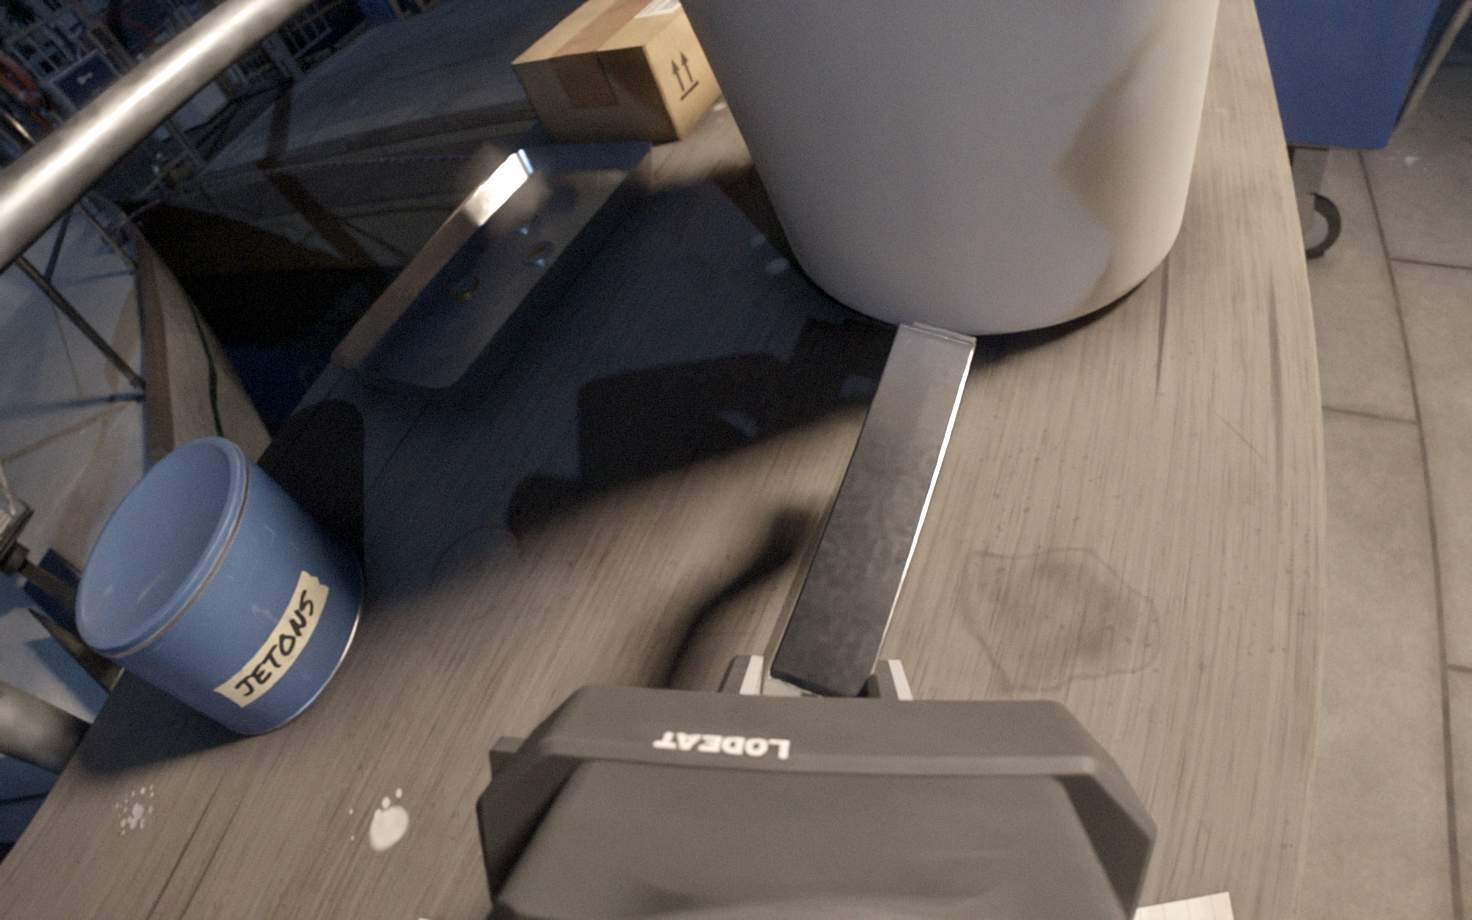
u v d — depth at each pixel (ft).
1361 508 3.374
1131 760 0.795
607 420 1.366
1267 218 1.200
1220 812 0.726
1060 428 1.084
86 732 1.377
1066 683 0.873
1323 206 4.039
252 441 6.469
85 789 1.222
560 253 1.561
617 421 1.357
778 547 1.109
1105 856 0.385
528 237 1.788
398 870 0.966
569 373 1.475
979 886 0.297
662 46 1.760
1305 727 0.741
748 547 1.124
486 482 1.366
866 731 0.424
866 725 0.432
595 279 1.639
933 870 0.311
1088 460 1.039
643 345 1.458
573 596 1.162
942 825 0.345
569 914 0.284
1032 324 1.156
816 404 1.246
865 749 0.404
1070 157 0.899
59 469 4.755
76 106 11.804
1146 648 0.864
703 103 1.950
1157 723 0.808
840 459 1.168
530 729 1.047
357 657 1.216
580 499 1.274
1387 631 2.992
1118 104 0.844
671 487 1.232
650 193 1.790
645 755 0.406
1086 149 0.892
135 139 1.303
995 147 0.891
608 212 1.666
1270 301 1.096
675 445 1.283
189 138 17.520
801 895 0.265
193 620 0.971
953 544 1.029
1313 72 3.323
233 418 6.246
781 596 1.061
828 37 0.827
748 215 1.616
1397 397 3.636
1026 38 0.762
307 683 1.160
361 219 12.261
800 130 0.994
